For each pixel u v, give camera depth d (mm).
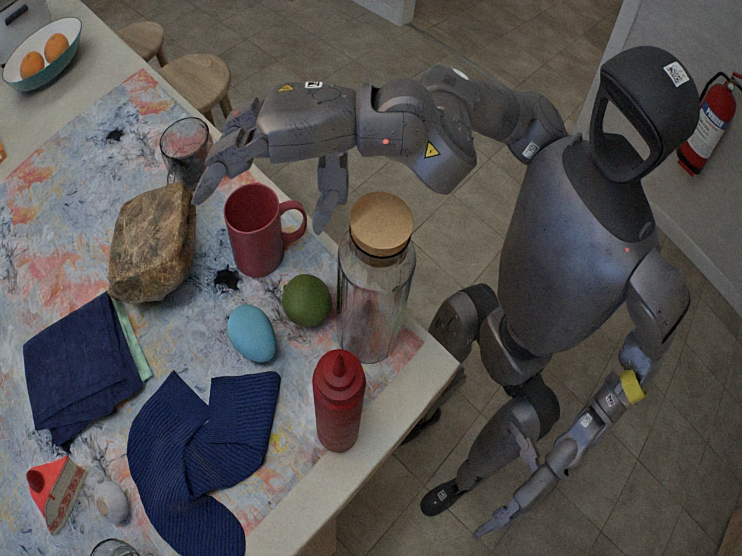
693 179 1803
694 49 1457
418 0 2848
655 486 1491
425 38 2614
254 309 620
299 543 539
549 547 1388
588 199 547
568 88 2544
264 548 531
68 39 970
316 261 725
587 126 2124
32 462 530
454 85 461
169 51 2433
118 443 566
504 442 896
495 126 565
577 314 612
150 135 831
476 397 1624
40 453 538
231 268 708
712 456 1549
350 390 458
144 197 656
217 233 735
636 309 531
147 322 654
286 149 373
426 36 2624
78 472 516
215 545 521
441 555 1367
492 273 1866
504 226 1983
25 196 747
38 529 487
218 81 1348
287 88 397
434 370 660
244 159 381
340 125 375
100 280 678
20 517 488
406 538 1387
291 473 578
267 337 610
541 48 2727
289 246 734
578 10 3133
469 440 1551
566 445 717
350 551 1356
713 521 1416
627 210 527
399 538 1386
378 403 632
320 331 673
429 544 1382
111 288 589
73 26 954
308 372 643
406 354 667
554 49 2748
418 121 375
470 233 1948
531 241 635
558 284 610
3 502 491
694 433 1596
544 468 732
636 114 412
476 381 1651
